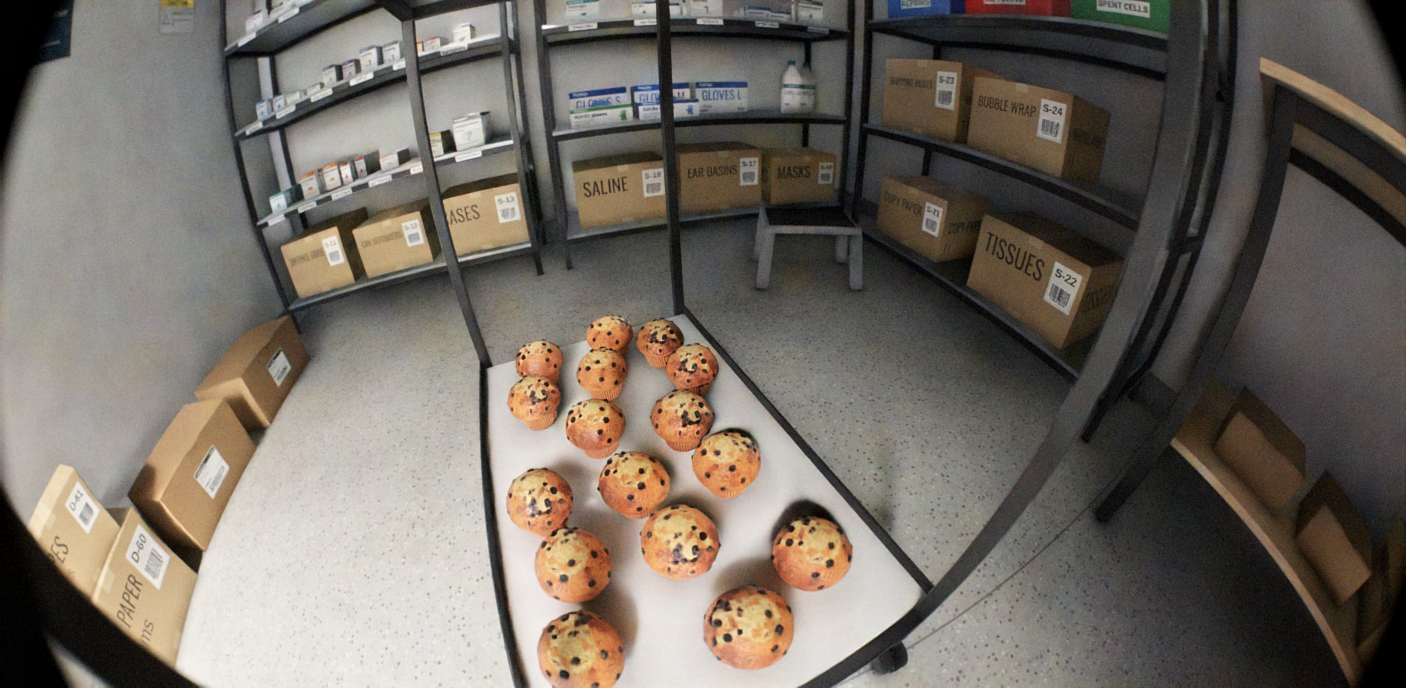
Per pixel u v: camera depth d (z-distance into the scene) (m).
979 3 0.763
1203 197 0.541
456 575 0.574
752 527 0.481
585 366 0.644
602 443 0.537
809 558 0.370
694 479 0.546
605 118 1.418
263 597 0.402
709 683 0.321
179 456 0.416
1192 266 0.604
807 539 0.384
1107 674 0.324
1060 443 0.209
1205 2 0.290
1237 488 0.297
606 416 0.549
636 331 0.858
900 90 1.215
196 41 0.422
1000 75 0.996
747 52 1.742
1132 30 0.400
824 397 0.970
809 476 0.543
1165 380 0.751
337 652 0.385
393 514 0.658
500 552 0.437
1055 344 0.867
